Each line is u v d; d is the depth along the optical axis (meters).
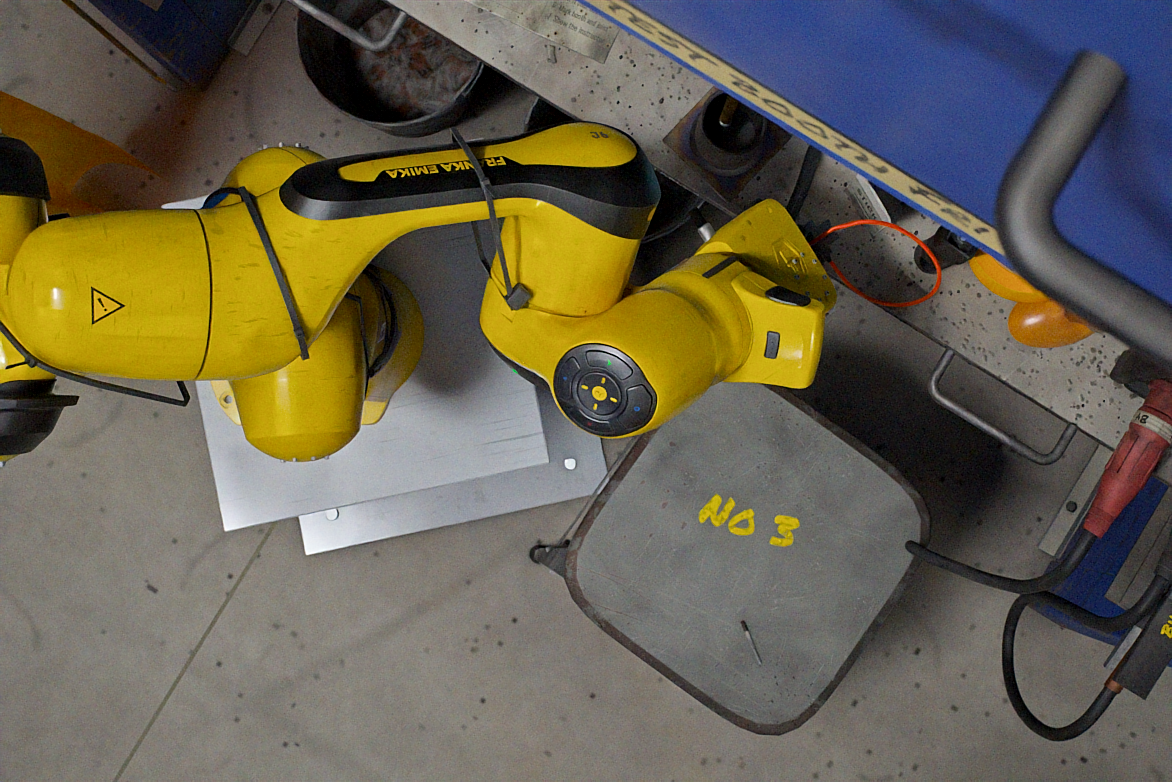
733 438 1.815
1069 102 0.333
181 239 1.030
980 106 0.406
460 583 2.410
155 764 2.397
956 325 1.518
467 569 2.411
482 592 2.409
